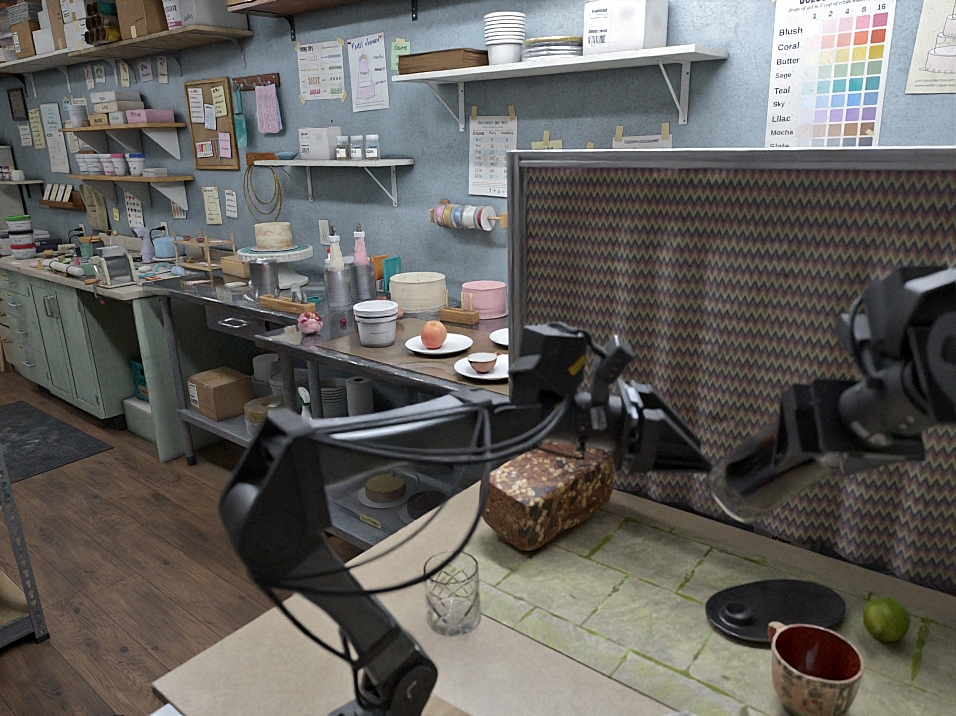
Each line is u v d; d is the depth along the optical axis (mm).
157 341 3358
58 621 2340
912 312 575
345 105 2946
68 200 4927
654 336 1314
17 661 2162
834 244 1074
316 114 3076
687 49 1773
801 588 1090
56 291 3746
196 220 3940
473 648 992
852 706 874
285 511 616
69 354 3871
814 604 1056
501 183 2526
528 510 1161
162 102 3857
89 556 2708
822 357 1126
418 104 2689
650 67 2081
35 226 5502
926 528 1085
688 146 2068
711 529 1276
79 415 4137
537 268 1432
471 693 912
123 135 4029
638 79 2113
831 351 1116
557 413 712
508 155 1352
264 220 3523
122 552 2729
